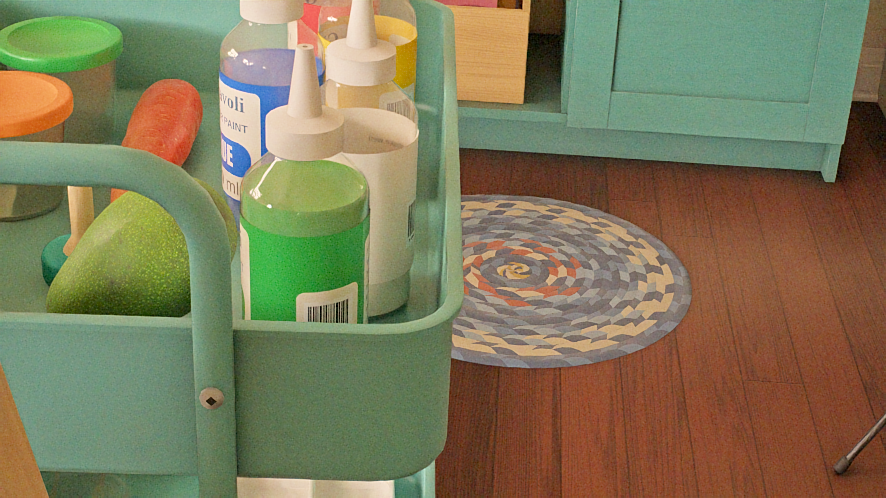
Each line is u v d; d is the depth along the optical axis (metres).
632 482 1.813
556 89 2.680
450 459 1.839
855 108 2.919
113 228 0.678
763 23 2.471
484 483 1.799
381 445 0.615
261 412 0.607
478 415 1.927
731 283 2.268
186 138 0.869
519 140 2.660
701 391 1.998
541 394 1.976
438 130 0.937
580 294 2.210
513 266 2.276
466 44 2.567
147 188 0.542
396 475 0.624
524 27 2.545
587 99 2.547
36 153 0.539
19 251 0.787
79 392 0.603
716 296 2.230
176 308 0.687
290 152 0.612
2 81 0.832
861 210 2.513
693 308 2.196
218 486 0.605
